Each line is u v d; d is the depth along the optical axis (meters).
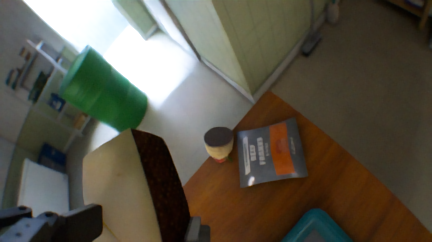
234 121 1.366
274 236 0.325
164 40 2.520
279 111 0.441
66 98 1.264
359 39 1.160
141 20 2.624
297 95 1.222
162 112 1.799
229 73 1.352
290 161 0.339
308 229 0.300
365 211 0.264
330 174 0.327
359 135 0.918
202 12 0.860
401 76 0.893
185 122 1.590
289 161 0.339
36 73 1.820
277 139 0.369
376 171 0.791
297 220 0.320
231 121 1.378
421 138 0.698
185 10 1.054
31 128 2.061
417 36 0.901
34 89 1.733
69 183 2.230
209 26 0.938
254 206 0.370
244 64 1.041
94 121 2.559
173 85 1.911
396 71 0.924
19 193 1.265
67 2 2.474
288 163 0.339
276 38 1.103
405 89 0.851
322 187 0.325
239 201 0.389
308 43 1.283
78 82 1.240
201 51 1.594
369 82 1.004
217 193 0.420
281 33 1.109
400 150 0.754
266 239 0.329
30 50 1.615
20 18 1.311
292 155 0.344
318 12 1.272
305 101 1.176
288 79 1.310
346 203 0.289
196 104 1.625
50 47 1.822
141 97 1.915
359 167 0.304
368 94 0.980
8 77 1.376
